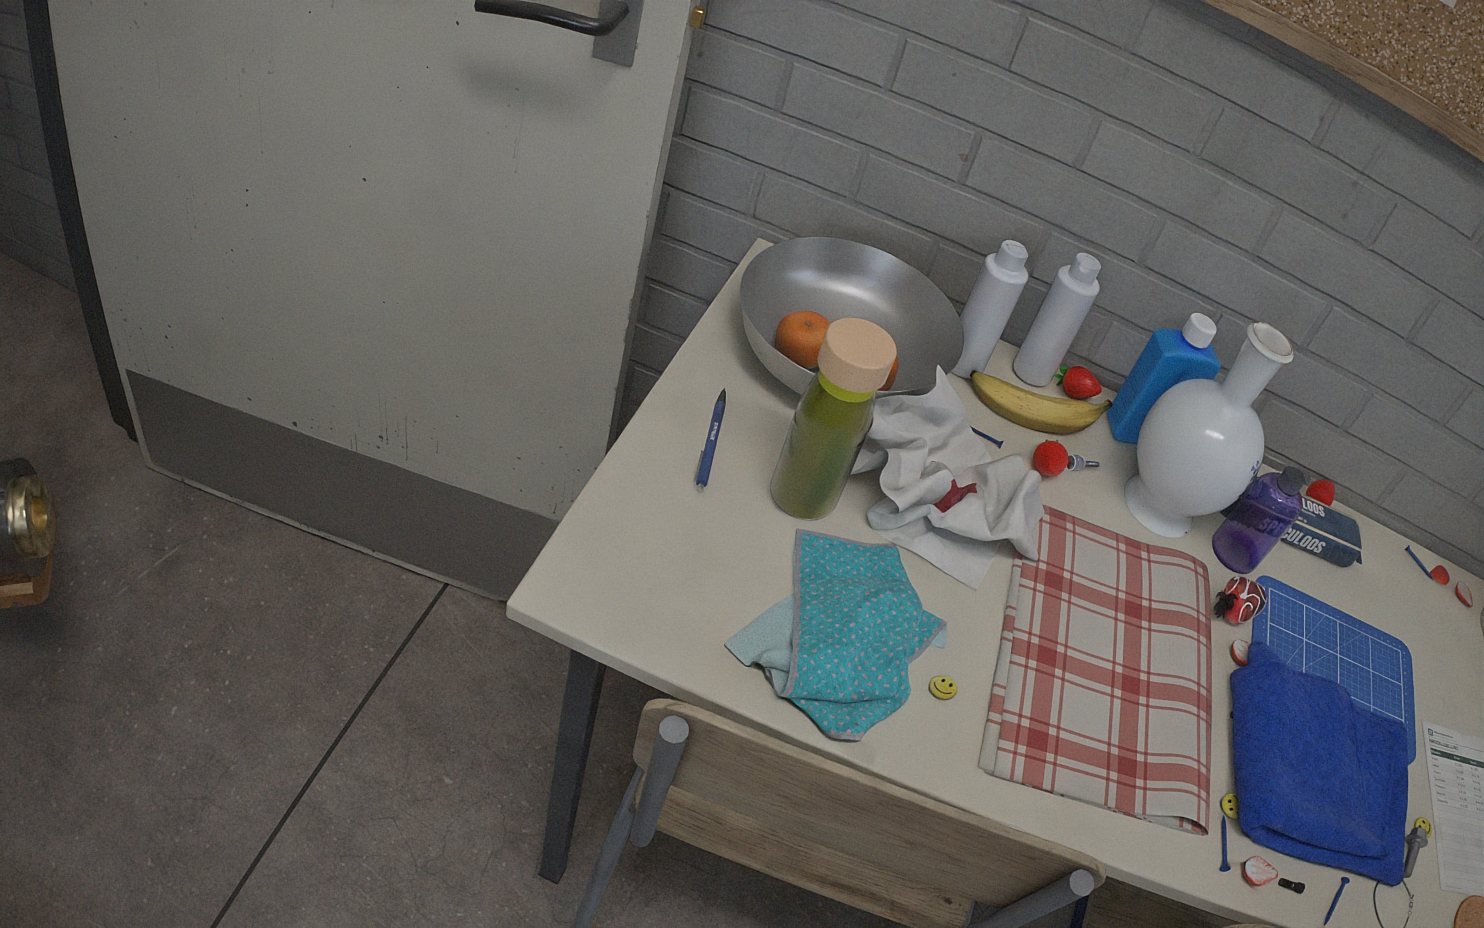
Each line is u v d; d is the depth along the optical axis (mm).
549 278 1200
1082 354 1202
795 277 1163
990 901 853
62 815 1279
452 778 1489
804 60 1092
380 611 1651
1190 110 956
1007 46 993
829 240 1154
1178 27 904
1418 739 931
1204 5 878
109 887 1232
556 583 875
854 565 943
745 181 1225
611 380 1291
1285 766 840
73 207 1367
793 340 1073
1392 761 878
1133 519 1063
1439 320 968
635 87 1001
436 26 994
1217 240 1036
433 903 1353
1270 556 1070
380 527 1638
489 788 1491
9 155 1757
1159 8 900
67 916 1182
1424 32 775
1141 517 1060
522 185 1116
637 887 1435
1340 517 1080
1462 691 990
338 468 1556
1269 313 1063
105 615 1517
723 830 1056
